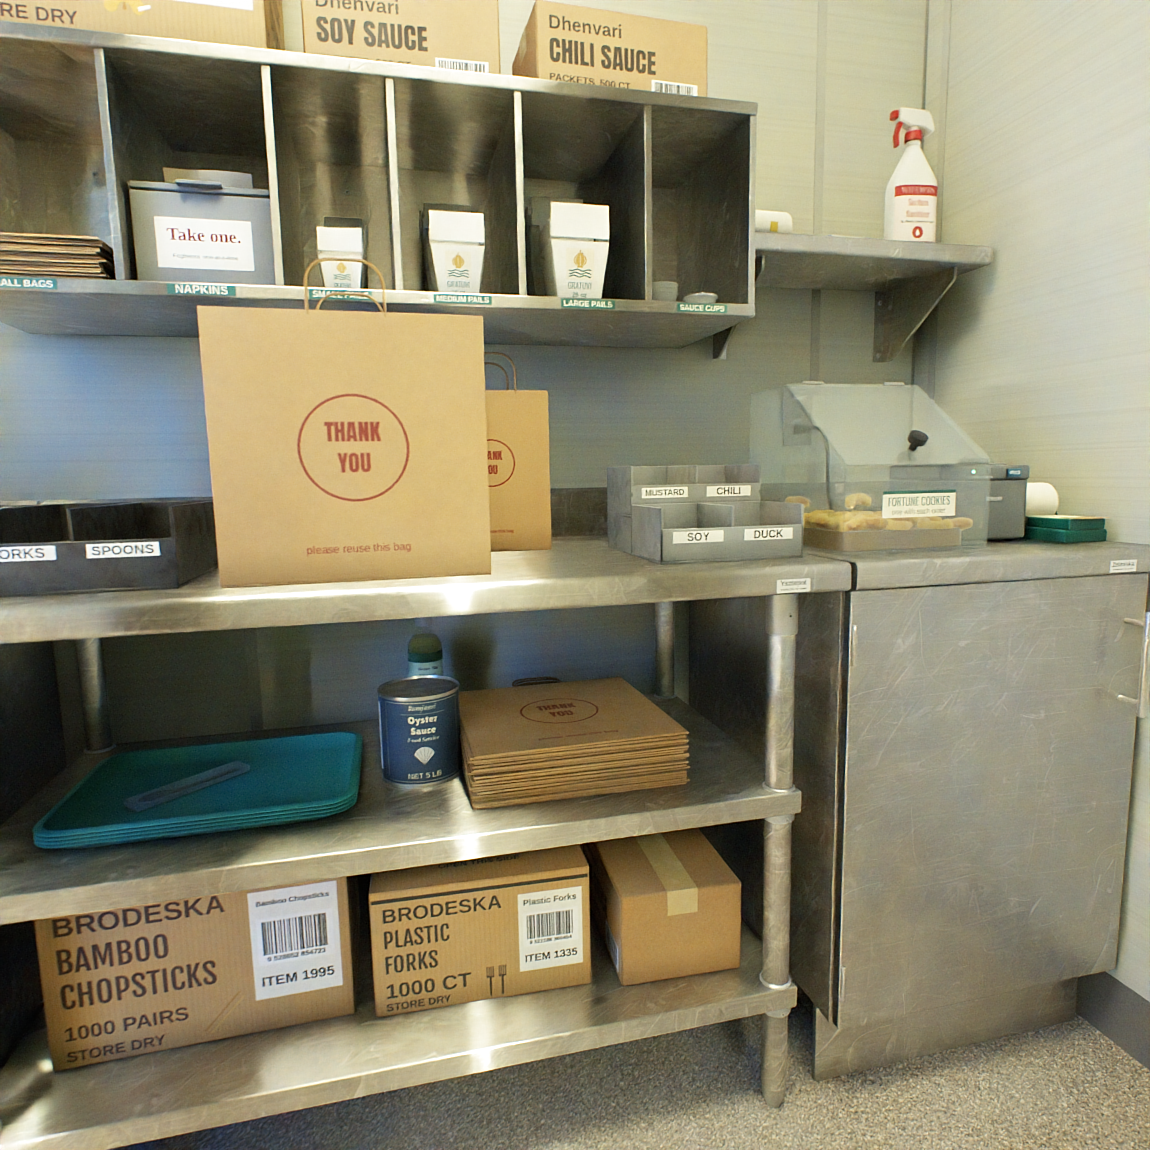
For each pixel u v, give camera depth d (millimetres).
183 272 1096
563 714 1240
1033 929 1233
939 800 1154
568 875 1147
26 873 928
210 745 1260
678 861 1255
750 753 1276
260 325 879
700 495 1202
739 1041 1345
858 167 1645
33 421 1329
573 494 1552
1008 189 1456
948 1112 1189
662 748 1135
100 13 1012
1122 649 1204
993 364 1513
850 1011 1163
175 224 1086
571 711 1255
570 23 1204
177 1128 959
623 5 1483
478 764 1072
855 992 1161
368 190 1407
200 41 1046
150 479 1385
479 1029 1087
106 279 1037
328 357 903
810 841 1209
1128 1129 1153
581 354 1549
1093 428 1305
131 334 1329
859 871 1134
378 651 1525
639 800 1102
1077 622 1176
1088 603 1176
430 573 966
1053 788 1206
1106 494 1288
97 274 1036
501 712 1257
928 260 1442
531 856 1183
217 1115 969
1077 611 1173
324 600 873
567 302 1191
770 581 1010
